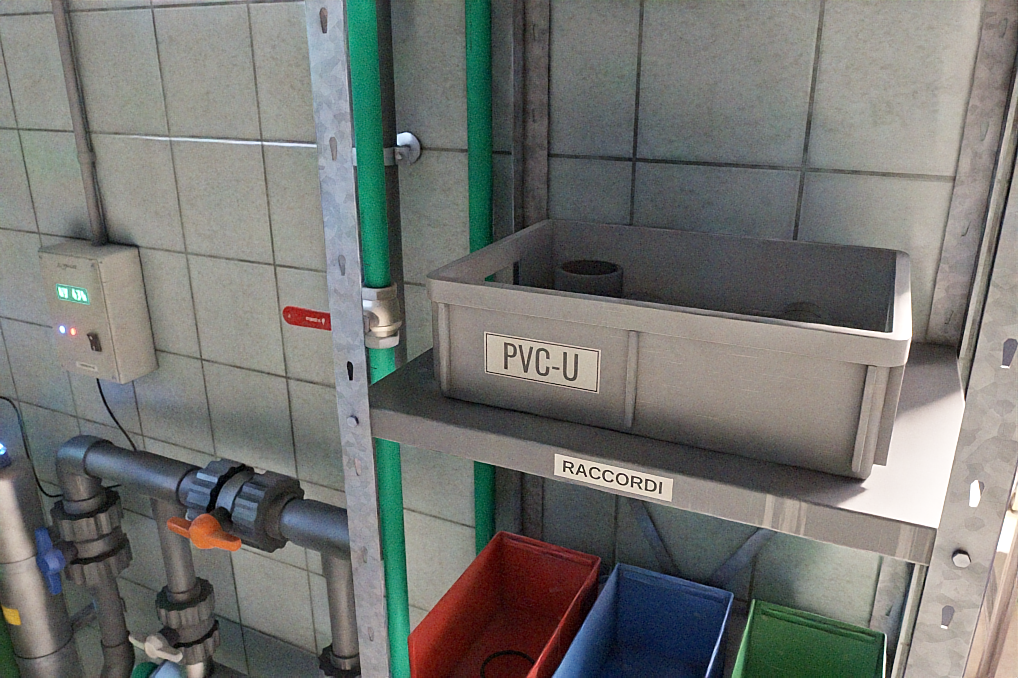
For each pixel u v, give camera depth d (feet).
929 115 2.698
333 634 4.187
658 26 2.996
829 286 2.716
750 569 3.548
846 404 1.916
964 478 1.691
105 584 5.095
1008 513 10.209
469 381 2.389
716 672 2.951
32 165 4.852
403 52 3.500
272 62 3.824
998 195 2.682
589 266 2.990
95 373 4.739
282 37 3.754
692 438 2.125
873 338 1.810
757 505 1.937
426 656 3.031
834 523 1.864
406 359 3.711
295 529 3.998
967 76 2.614
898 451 2.109
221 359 4.642
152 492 4.434
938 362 2.719
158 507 4.503
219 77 3.995
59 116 4.607
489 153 3.278
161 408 5.034
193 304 4.601
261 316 4.389
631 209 3.269
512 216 3.376
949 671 1.840
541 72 3.233
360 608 2.685
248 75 3.912
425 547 4.391
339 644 4.187
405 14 3.438
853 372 1.885
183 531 4.026
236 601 5.331
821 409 1.947
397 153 3.341
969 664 7.668
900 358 1.817
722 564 3.603
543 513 3.959
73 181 4.730
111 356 4.619
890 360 1.814
